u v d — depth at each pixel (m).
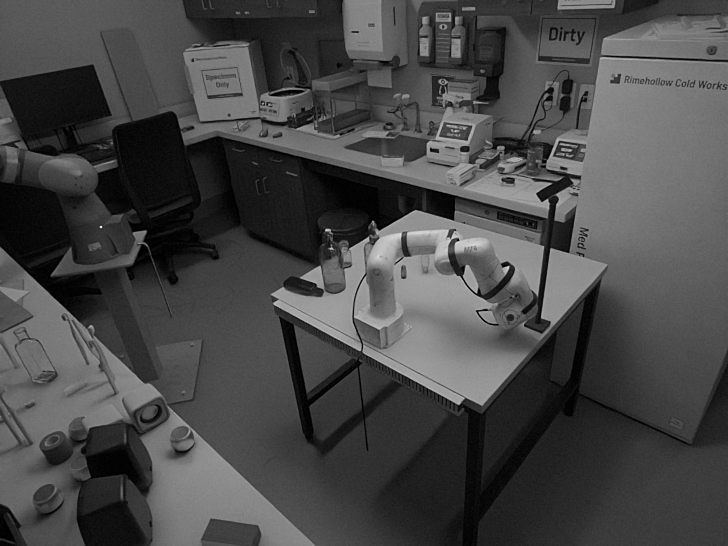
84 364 1.409
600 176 1.795
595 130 1.738
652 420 2.084
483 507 1.640
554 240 2.289
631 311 1.938
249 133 3.349
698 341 1.811
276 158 3.193
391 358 1.480
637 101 1.611
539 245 1.975
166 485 1.047
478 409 1.312
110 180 3.677
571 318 2.139
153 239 4.057
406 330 1.576
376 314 1.521
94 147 3.306
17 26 3.008
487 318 1.605
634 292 1.896
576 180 2.240
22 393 1.326
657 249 1.769
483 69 2.600
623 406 2.152
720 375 2.034
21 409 1.275
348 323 1.640
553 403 1.991
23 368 1.415
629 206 1.771
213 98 3.584
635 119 1.638
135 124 2.932
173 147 3.197
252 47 3.527
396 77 3.138
